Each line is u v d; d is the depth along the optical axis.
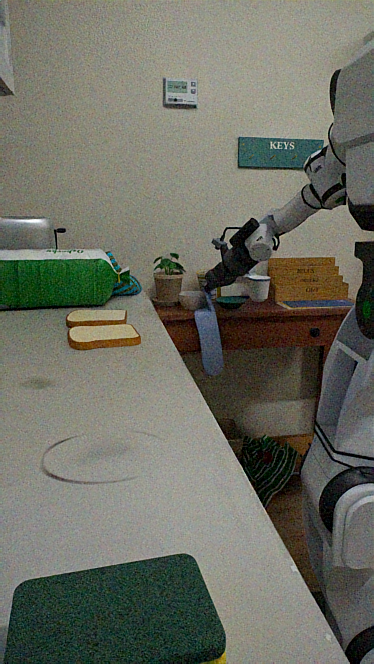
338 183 1.148
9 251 1.016
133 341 0.769
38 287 1.009
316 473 0.872
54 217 1.649
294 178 1.770
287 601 0.273
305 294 1.732
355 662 0.909
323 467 0.853
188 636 0.210
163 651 0.203
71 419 0.504
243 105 1.674
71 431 0.477
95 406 0.537
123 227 1.700
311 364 1.970
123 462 0.420
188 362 1.869
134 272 1.745
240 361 1.909
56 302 1.027
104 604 0.229
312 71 1.689
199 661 0.205
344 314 1.634
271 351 1.923
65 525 0.337
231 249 1.413
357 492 0.794
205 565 0.300
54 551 0.311
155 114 1.629
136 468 0.411
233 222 1.768
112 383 0.607
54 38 1.519
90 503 0.362
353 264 1.897
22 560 0.303
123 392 0.578
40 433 0.472
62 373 0.641
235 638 0.250
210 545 0.318
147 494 0.374
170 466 0.414
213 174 1.712
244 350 1.900
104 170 1.642
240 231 1.358
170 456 0.431
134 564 0.257
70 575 0.249
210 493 0.376
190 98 1.614
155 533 0.329
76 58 1.544
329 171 1.144
